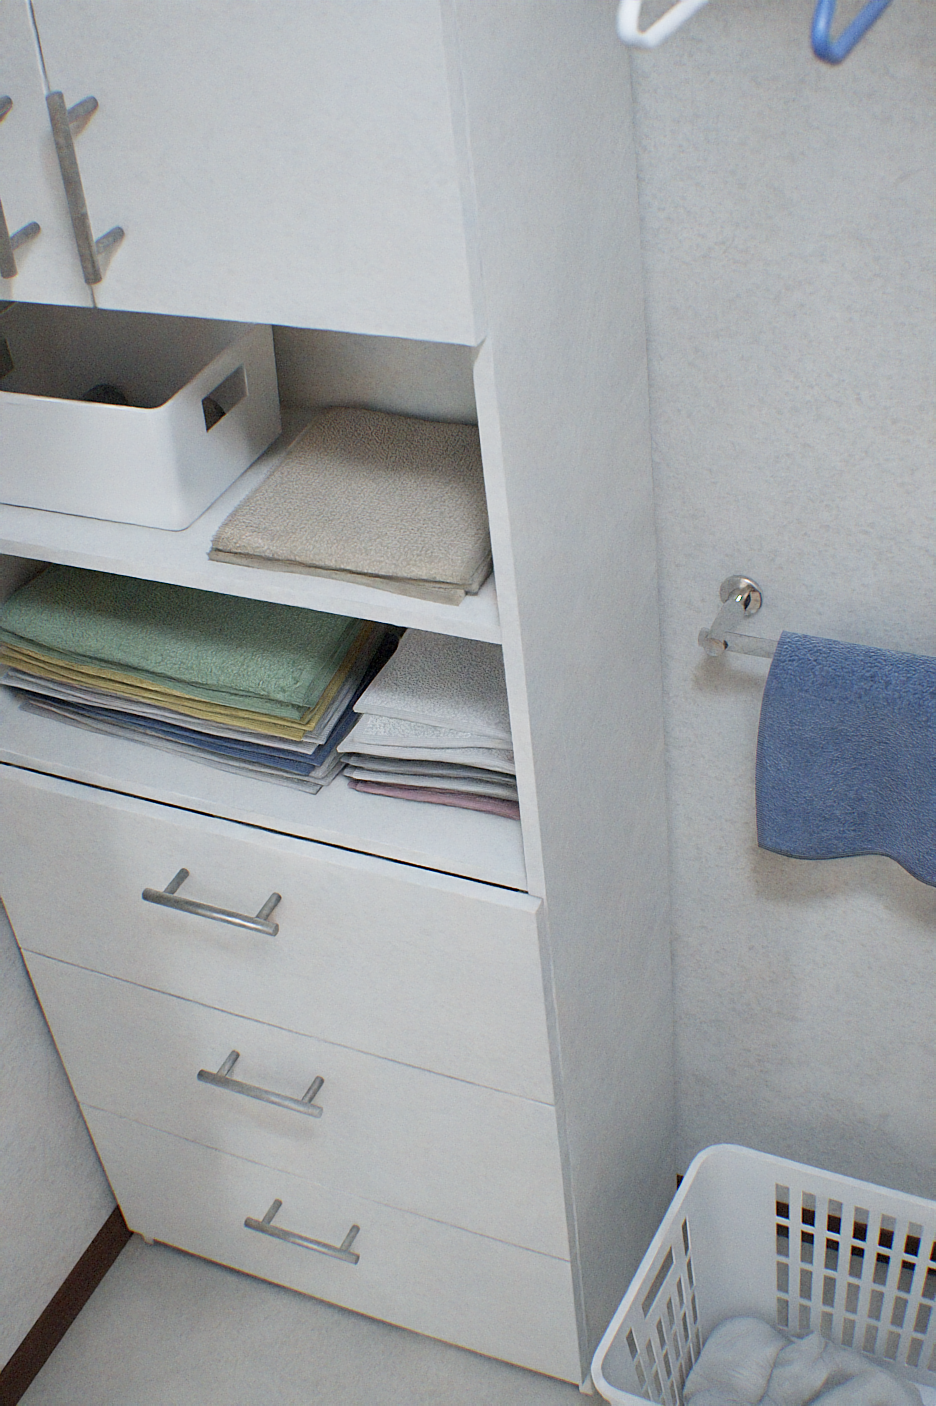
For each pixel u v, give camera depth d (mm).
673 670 1631
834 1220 2025
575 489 1335
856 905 1712
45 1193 1988
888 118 1228
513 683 1320
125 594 1622
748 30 1231
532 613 1301
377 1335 2029
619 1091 1773
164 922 1669
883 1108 1876
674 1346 1977
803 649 1452
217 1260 2068
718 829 1729
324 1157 1811
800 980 1809
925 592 1464
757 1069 1922
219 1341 2040
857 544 1464
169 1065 1829
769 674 1460
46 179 1187
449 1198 1759
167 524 1444
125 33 1087
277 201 1121
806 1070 1890
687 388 1443
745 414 1434
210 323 1529
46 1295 2024
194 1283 2110
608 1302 1913
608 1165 1792
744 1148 1831
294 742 1538
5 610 1625
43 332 1607
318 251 1132
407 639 1579
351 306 1149
